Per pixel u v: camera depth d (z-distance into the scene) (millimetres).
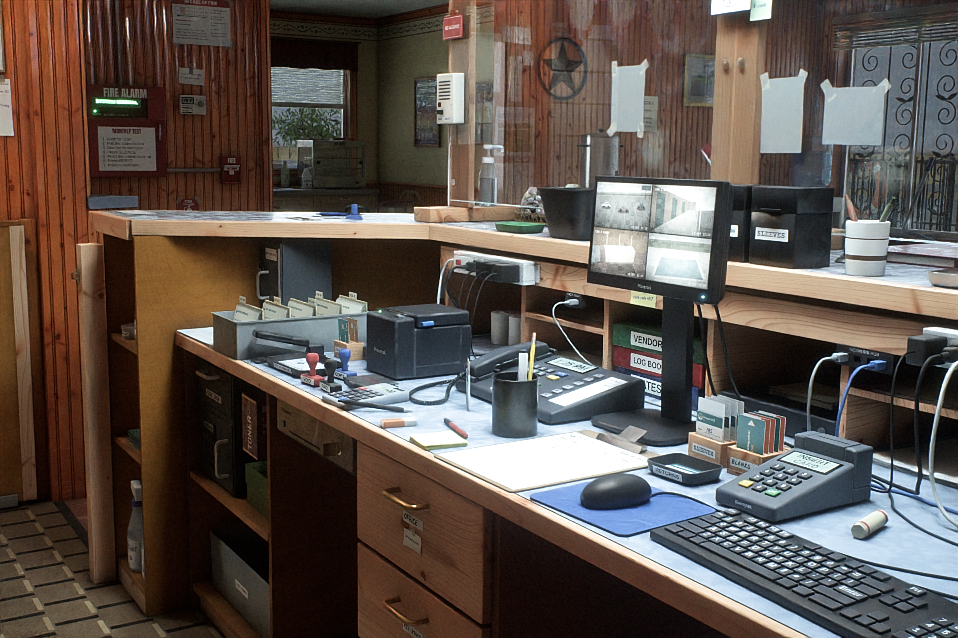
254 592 2714
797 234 1841
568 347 2642
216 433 2842
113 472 3218
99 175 5089
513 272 2464
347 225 2868
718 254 1754
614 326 2284
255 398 2561
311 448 2243
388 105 10093
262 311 2564
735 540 1348
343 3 9077
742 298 1941
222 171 5454
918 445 1507
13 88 3790
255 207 5609
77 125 3828
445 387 2281
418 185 9679
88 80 5108
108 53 5139
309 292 2955
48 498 3999
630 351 2252
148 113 5168
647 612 1818
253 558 3070
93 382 3146
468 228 2720
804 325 1825
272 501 2462
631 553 1353
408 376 2343
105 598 3124
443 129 9273
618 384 2057
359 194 9657
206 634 2900
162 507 2983
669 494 1574
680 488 1616
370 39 10138
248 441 2599
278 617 2508
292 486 2483
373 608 1994
